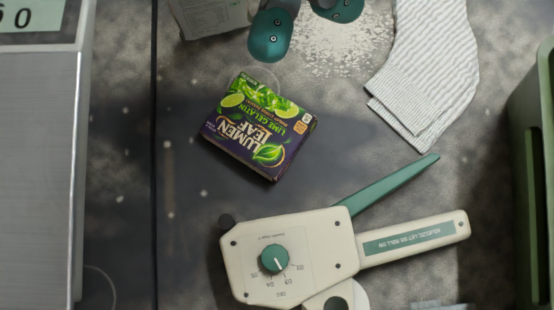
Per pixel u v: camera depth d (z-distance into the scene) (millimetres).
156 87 799
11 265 684
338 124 790
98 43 807
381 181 747
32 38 748
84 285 766
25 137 703
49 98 709
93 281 766
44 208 692
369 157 784
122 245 772
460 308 741
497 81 796
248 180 782
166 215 777
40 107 708
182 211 777
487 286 762
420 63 791
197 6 675
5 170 698
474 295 760
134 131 791
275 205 777
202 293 763
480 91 795
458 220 735
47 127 705
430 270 765
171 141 789
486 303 759
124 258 770
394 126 785
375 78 791
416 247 732
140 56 804
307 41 804
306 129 761
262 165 755
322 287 720
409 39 795
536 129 654
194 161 785
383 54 802
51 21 756
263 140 759
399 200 777
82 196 754
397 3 802
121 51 805
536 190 645
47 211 692
